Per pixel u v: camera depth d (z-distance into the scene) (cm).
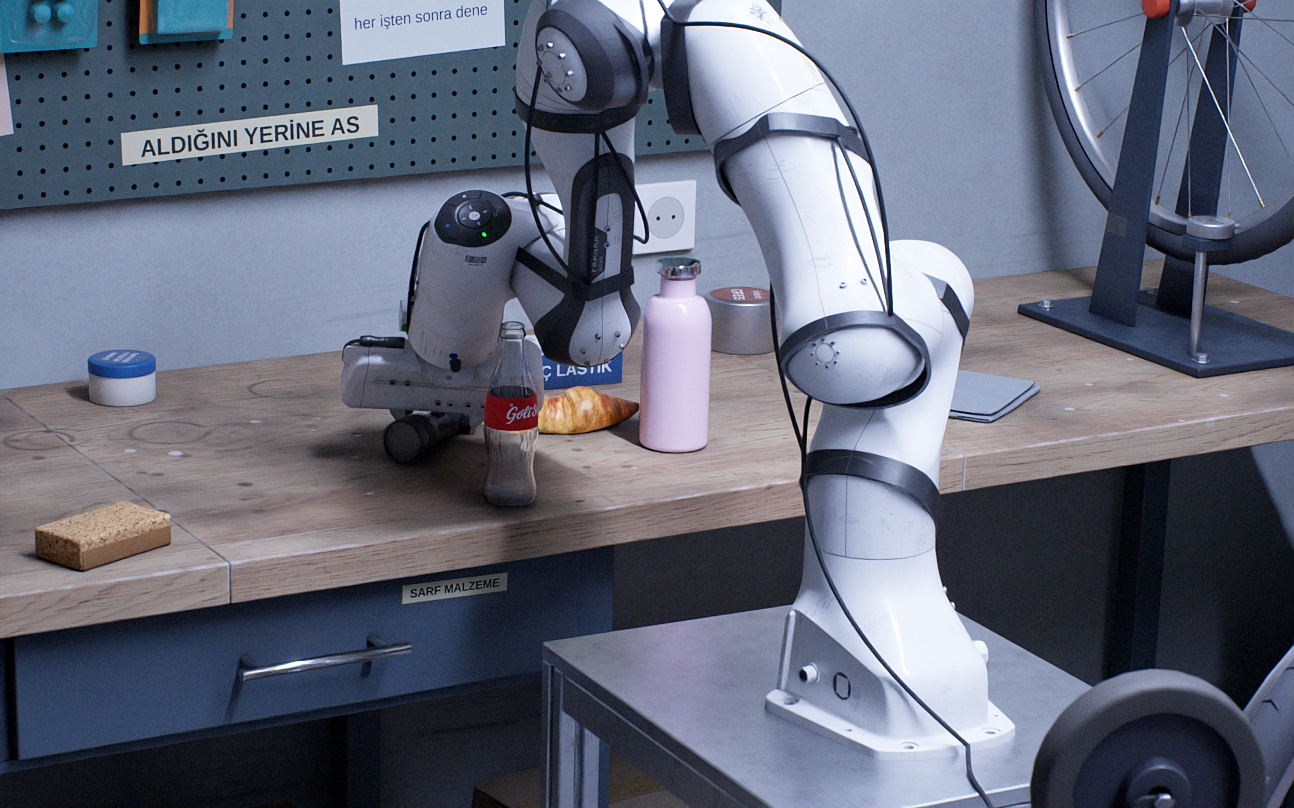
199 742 348.7
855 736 251.2
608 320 285.8
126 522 272.4
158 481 294.7
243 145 330.7
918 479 253.0
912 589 255.3
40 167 319.5
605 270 281.9
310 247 340.6
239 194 334.6
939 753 249.3
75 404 320.4
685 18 250.5
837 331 242.4
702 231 366.5
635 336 355.0
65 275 326.5
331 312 343.9
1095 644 415.3
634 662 269.3
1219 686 429.4
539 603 293.5
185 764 348.4
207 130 328.1
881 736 251.0
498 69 344.4
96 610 266.0
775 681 265.6
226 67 327.5
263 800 354.8
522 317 356.7
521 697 369.7
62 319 327.5
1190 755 179.8
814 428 319.2
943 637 253.4
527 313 290.2
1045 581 407.8
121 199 325.1
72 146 320.8
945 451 312.2
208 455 303.6
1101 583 413.1
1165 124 399.1
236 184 331.5
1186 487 416.7
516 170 351.5
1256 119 407.0
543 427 313.6
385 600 284.7
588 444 311.2
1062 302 372.3
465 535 283.4
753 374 339.8
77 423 313.4
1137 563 405.9
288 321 341.4
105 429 311.6
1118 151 396.2
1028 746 252.3
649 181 361.0
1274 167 410.7
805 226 248.0
